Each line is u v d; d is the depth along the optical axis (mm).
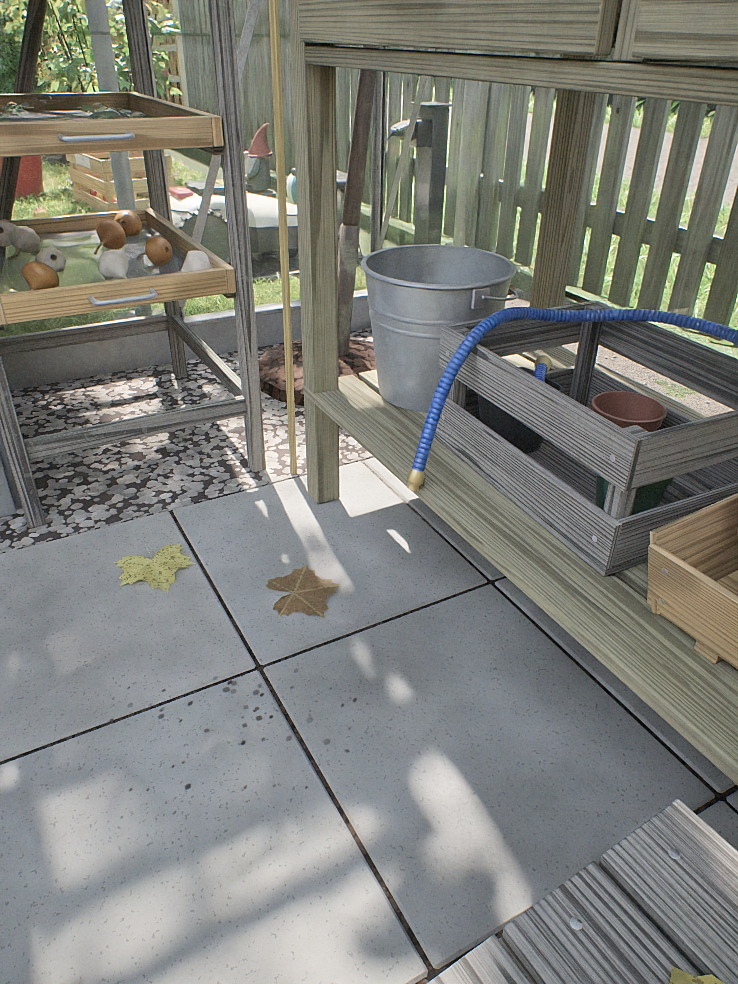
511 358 1332
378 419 1114
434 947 678
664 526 708
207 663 975
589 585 785
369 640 1019
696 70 477
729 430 768
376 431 1080
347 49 843
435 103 2296
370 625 1049
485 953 410
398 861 748
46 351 1695
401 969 661
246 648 1006
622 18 524
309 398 1211
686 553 727
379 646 1009
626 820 791
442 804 804
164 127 1038
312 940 681
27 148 970
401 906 710
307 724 893
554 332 1061
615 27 550
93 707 909
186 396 1683
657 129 1908
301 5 894
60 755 849
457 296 1016
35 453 1178
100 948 672
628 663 689
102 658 980
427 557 1181
